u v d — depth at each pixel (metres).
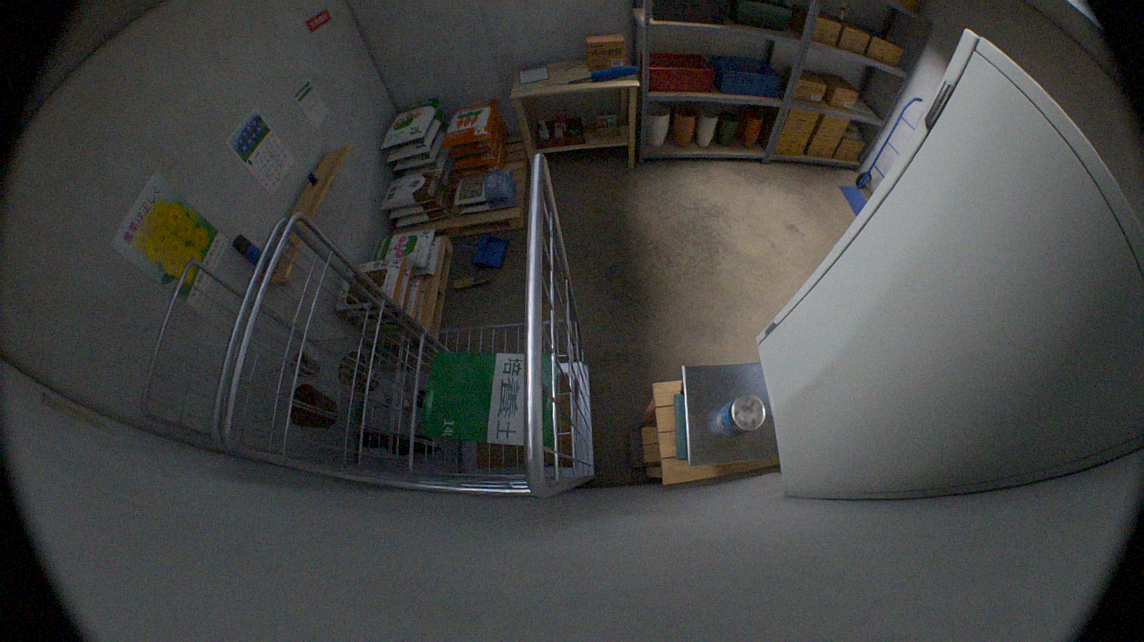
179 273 0.720
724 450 0.781
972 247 0.128
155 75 0.363
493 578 0.199
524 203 2.604
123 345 0.440
